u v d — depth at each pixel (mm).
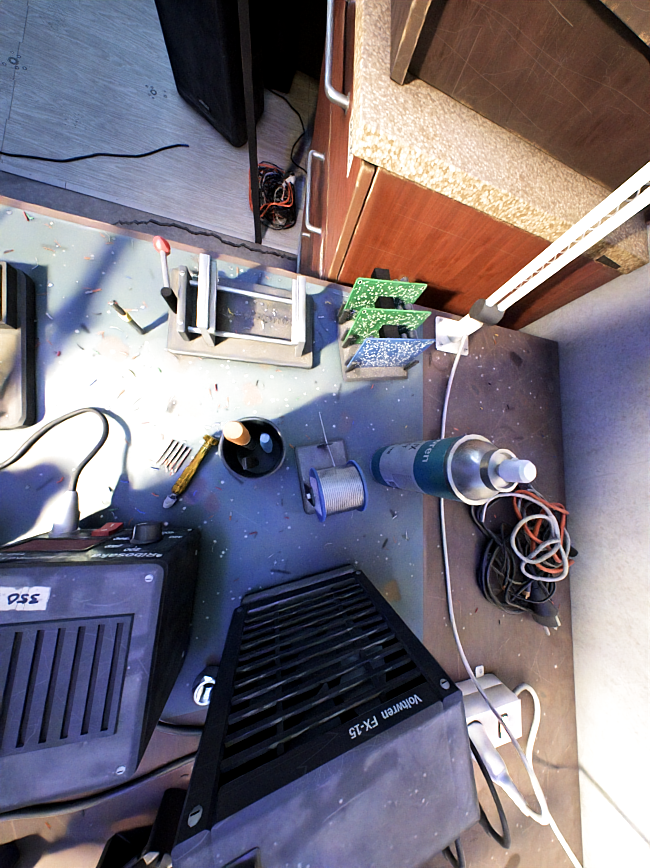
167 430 256
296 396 300
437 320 370
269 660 181
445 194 271
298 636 200
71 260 241
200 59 961
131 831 226
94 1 1046
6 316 208
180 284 238
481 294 430
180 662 225
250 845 102
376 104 222
